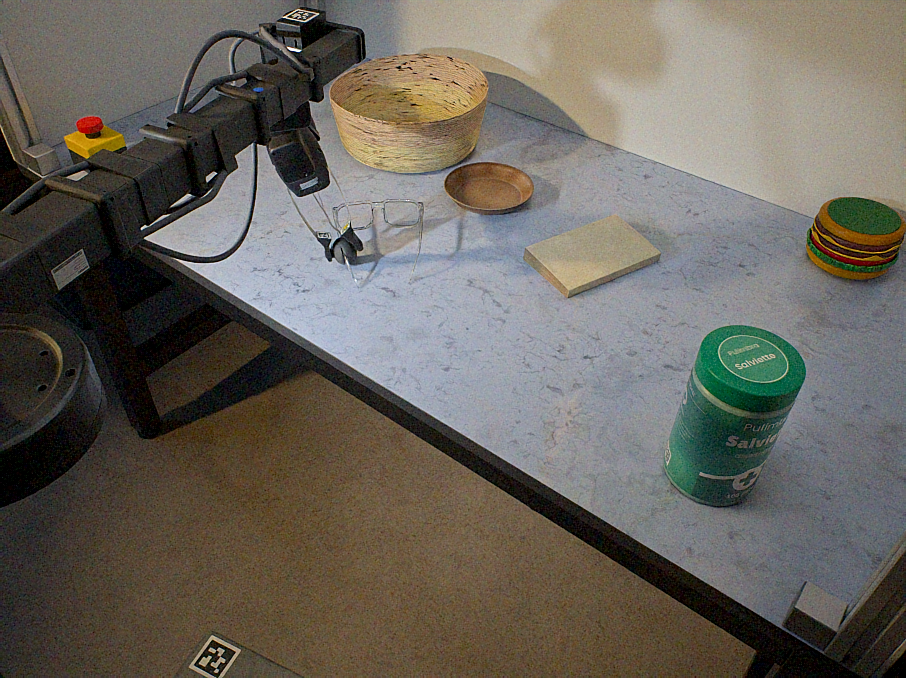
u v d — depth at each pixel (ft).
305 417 6.020
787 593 2.418
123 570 5.002
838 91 3.623
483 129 4.686
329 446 5.809
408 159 4.153
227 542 5.173
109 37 4.401
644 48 4.112
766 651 2.486
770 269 3.687
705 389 2.391
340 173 4.261
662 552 2.518
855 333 3.353
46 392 1.404
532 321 3.364
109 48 4.429
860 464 2.810
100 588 4.904
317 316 3.357
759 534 2.577
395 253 3.716
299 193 3.269
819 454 2.841
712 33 3.846
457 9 4.738
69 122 4.429
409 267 3.635
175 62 4.814
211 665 4.030
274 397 6.171
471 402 2.997
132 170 1.965
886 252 3.490
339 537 5.222
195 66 2.198
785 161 3.960
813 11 3.508
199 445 5.788
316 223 3.891
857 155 3.723
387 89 4.728
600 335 3.306
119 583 4.932
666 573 2.599
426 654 4.631
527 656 4.636
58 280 1.806
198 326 5.710
